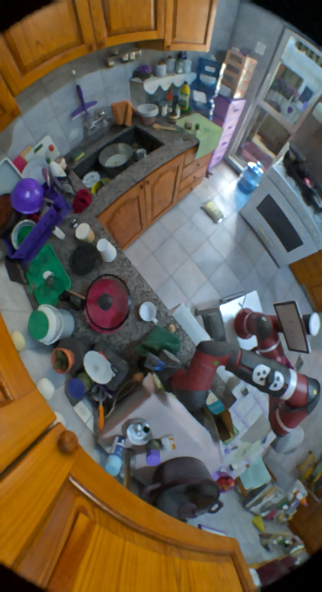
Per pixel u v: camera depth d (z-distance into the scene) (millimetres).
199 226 1838
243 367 382
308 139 716
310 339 1572
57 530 58
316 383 299
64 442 160
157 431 509
